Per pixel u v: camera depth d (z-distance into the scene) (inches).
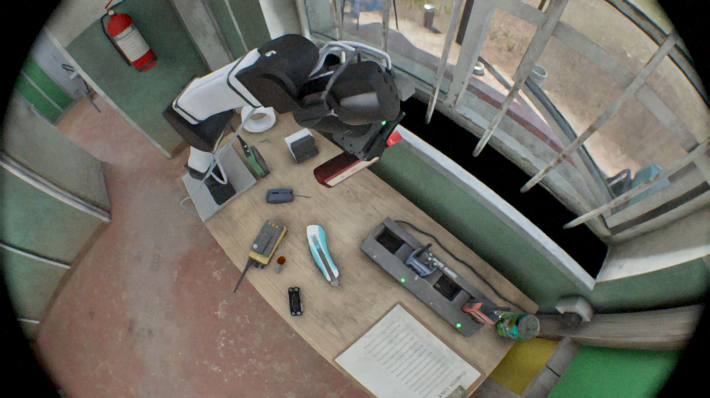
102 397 36.54
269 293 23.76
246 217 27.15
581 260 15.46
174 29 42.84
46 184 36.22
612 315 13.80
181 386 42.15
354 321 22.51
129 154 71.38
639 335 9.57
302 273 24.54
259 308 51.04
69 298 49.26
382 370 20.27
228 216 27.26
